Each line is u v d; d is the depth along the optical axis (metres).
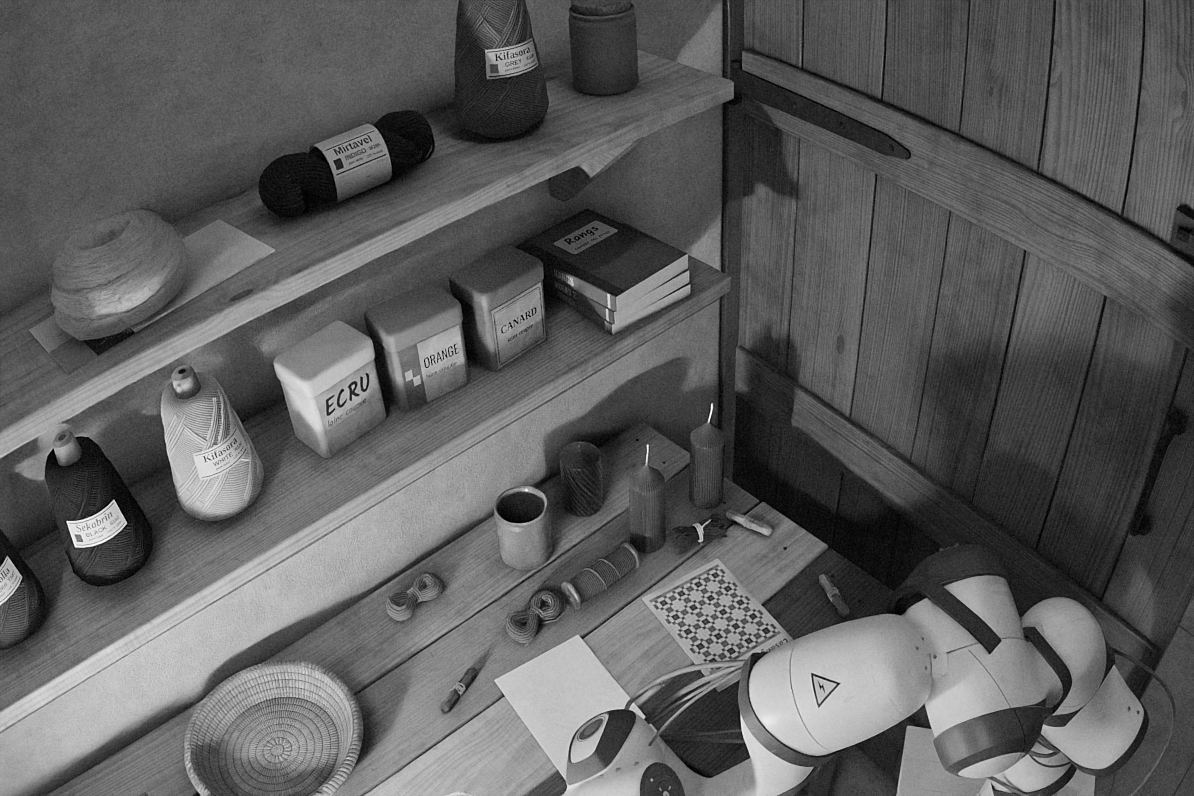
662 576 1.598
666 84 1.319
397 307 1.275
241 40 1.084
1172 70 0.955
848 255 1.611
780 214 1.712
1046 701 0.870
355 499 1.188
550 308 1.468
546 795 1.304
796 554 1.606
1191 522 1.179
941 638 0.849
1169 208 1.050
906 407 1.632
